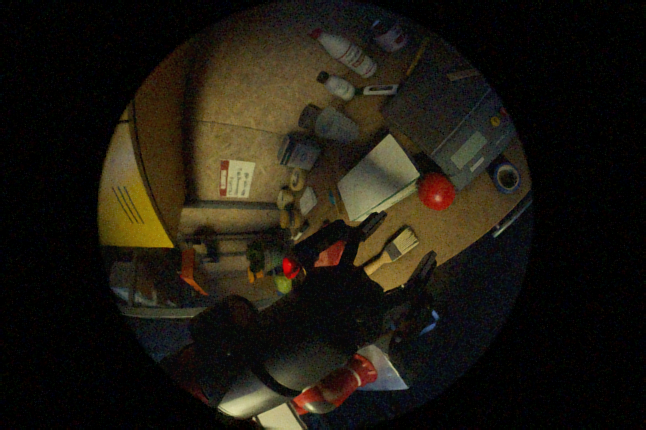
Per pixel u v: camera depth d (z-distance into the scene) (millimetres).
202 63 198
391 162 227
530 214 267
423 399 474
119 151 98
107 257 229
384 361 395
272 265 781
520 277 282
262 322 80
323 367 60
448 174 171
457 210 176
